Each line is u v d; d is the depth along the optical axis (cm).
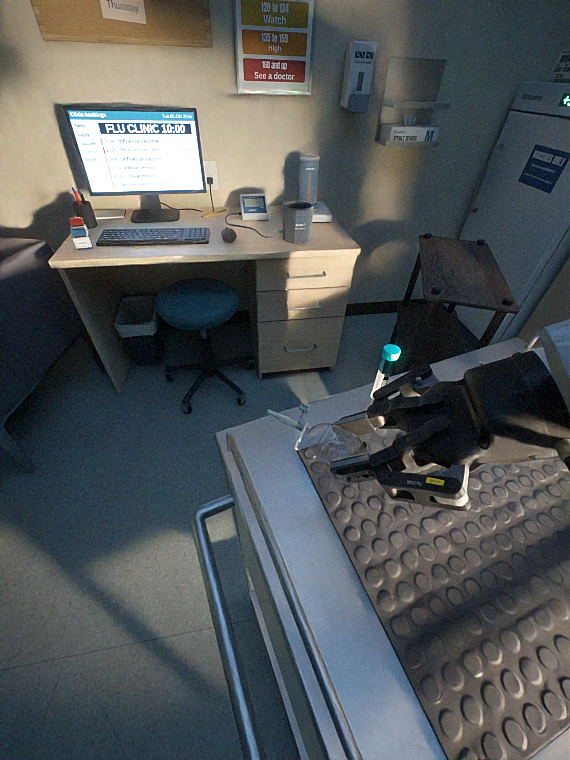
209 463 141.8
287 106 145.0
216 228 145.0
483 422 21.7
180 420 158.6
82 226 129.9
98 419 157.6
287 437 44.1
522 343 61.4
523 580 32.0
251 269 157.8
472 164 175.2
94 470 137.8
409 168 171.2
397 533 35.0
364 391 50.9
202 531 38.8
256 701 88.8
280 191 168.4
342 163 164.3
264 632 87.9
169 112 130.3
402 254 205.3
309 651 24.9
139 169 138.8
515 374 21.4
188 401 157.8
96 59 125.4
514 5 134.8
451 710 25.3
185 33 123.4
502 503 37.8
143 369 184.4
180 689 90.1
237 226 147.2
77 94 131.2
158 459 142.6
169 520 123.6
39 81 126.9
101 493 130.5
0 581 107.5
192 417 160.2
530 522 36.3
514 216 160.1
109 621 100.6
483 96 154.8
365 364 193.2
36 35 118.8
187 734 84.1
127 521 122.8
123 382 173.9
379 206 182.2
